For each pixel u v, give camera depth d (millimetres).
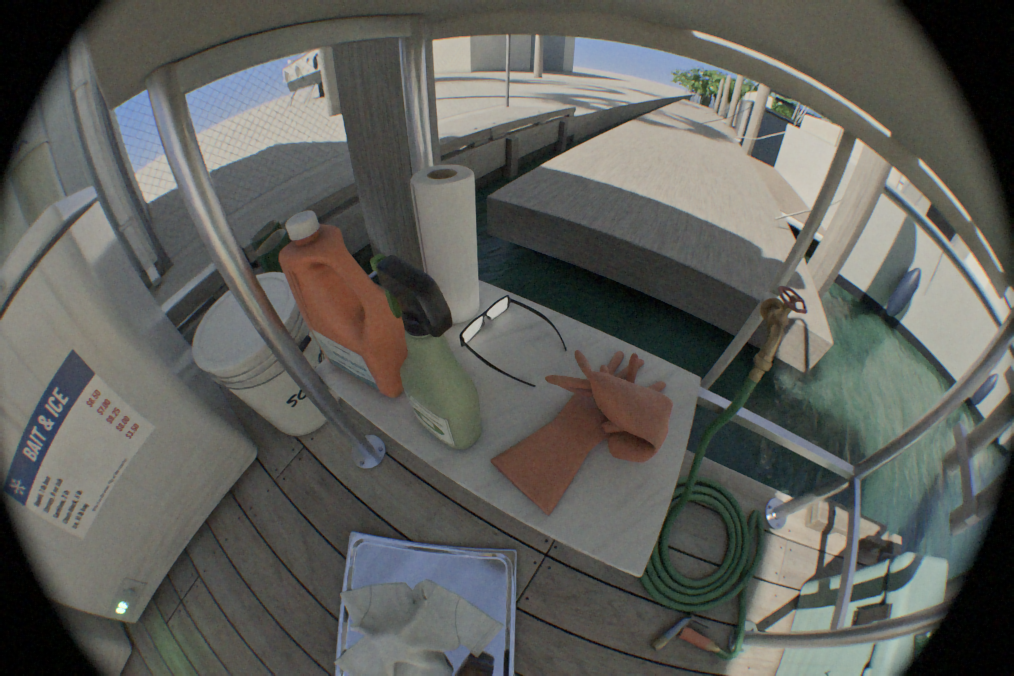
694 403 495
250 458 653
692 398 502
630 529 366
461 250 491
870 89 79
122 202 888
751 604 451
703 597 480
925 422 192
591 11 273
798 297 367
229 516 588
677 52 277
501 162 2893
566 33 333
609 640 465
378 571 570
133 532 295
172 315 954
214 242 260
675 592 508
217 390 746
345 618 475
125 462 301
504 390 517
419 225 464
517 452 429
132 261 1120
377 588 540
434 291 264
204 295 1094
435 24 398
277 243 866
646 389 416
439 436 435
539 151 3533
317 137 3483
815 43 83
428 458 437
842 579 236
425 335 301
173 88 124
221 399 710
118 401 288
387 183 866
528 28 350
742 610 433
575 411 467
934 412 172
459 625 499
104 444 252
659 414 386
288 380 632
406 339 314
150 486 362
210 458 529
